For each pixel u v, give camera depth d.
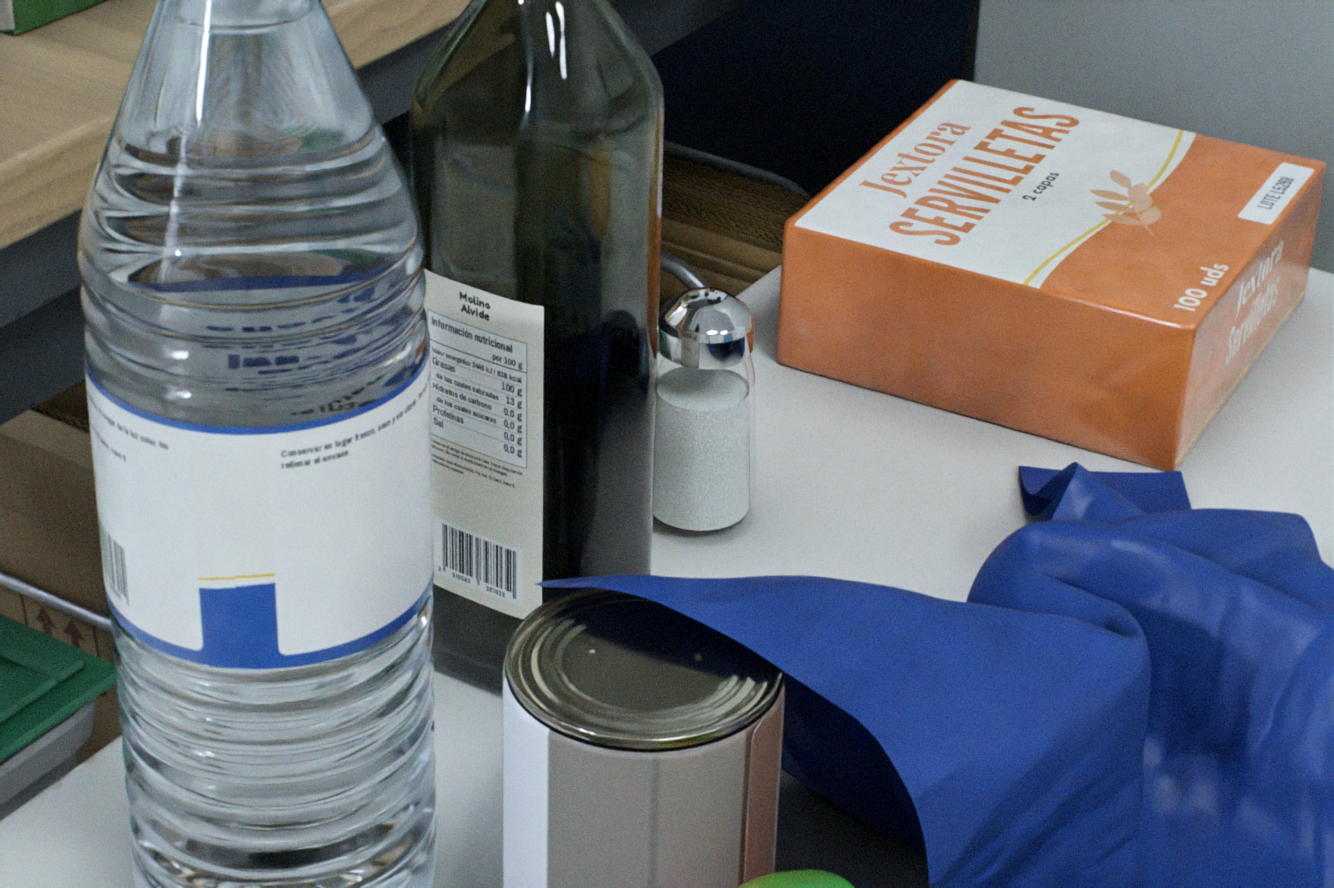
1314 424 1.059
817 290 1.061
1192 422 1.027
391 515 0.716
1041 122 1.141
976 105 1.154
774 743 0.718
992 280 1.023
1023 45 1.288
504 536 0.857
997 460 1.029
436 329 0.835
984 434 1.045
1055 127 1.137
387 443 0.704
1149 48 1.253
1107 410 1.024
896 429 1.046
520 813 0.723
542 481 0.841
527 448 0.836
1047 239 1.049
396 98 1.071
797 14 1.801
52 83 0.901
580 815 0.706
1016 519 0.994
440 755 0.865
